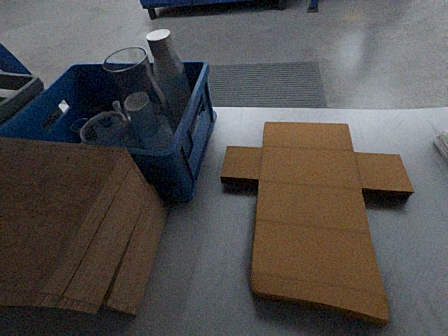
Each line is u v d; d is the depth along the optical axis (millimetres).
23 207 308
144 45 1699
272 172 522
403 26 1361
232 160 558
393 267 406
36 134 569
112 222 336
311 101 1096
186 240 482
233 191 537
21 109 544
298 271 395
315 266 396
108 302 329
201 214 513
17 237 282
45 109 586
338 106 1059
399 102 1024
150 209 443
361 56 1266
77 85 673
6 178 344
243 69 1329
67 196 310
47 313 437
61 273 259
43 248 269
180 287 430
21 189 328
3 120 571
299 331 368
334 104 1070
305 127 590
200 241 477
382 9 1513
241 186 542
